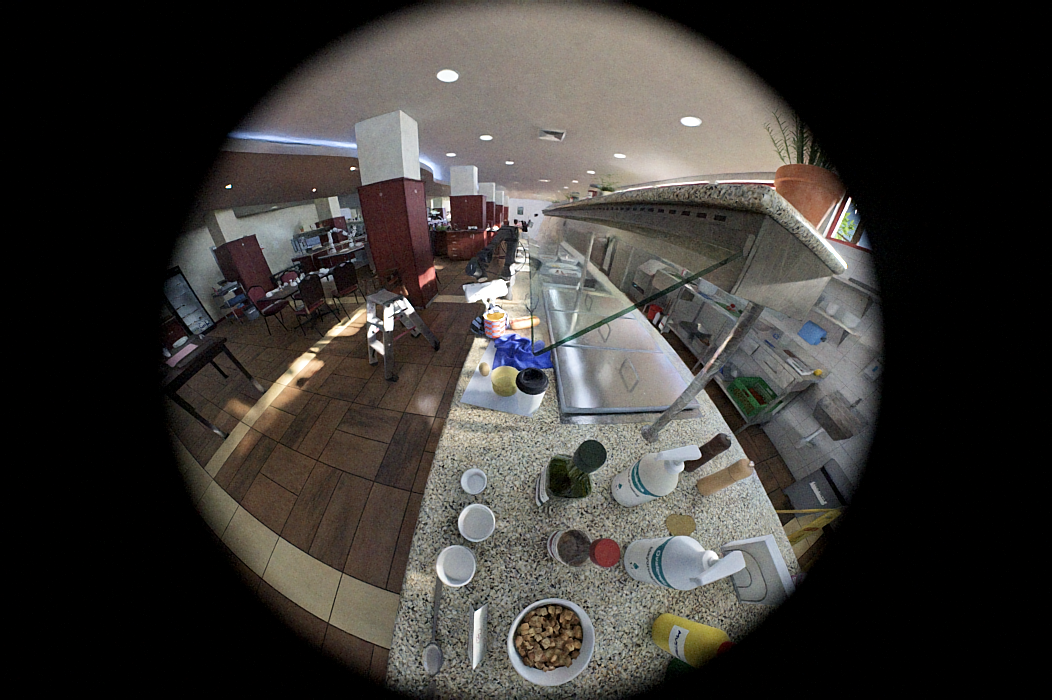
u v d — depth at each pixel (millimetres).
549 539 284
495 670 112
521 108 1404
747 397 1270
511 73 836
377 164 1556
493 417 553
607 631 161
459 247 5103
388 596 509
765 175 1018
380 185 1691
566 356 755
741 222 149
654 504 356
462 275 4254
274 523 552
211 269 1900
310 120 788
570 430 532
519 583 243
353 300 3149
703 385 343
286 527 573
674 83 585
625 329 962
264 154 738
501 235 863
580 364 723
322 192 3123
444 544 288
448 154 2979
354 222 5653
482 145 2620
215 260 1952
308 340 2088
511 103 1306
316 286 1945
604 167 3249
